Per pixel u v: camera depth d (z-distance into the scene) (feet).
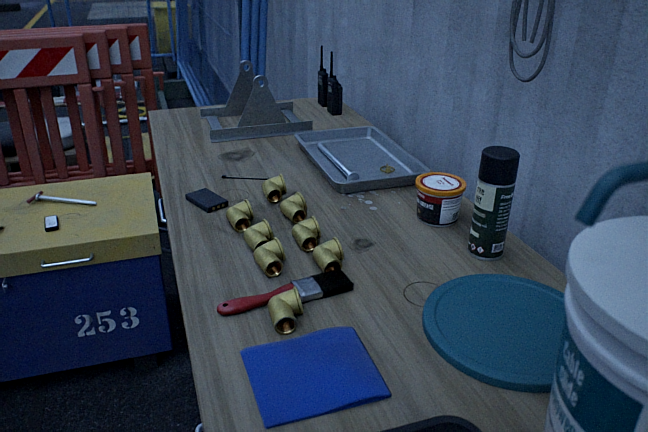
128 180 6.922
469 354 2.540
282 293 2.817
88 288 5.806
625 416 1.513
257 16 8.049
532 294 2.966
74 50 8.034
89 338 6.067
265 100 5.178
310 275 3.087
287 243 3.499
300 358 2.537
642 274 1.625
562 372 1.789
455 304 2.881
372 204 4.007
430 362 2.551
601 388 1.569
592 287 1.563
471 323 2.742
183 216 3.805
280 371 2.465
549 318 2.782
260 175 4.448
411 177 4.253
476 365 2.464
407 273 3.211
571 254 1.723
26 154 8.921
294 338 2.662
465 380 2.449
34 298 5.662
